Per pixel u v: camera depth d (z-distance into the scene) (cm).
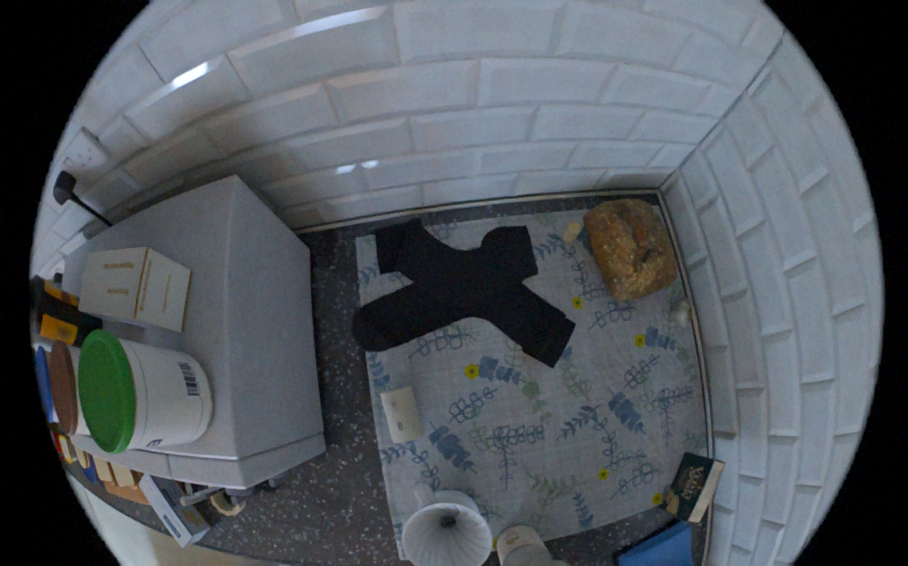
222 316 29.8
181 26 15.5
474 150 45.9
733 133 37.0
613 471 50.6
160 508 40.5
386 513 49.2
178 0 12.1
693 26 22.7
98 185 28.4
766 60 23.2
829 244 23.3
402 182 50.6
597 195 61.1
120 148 25.1
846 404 19.2
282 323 43.0
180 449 26.7
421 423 52.5
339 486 50.1
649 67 30.8
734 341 45.4
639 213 51.3
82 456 42.7
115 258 22.9
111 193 31.4
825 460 21.1
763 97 27.8
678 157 49.7
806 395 28.4
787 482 28.7
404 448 51.6
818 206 24.1
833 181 20.0
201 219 32.1
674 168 54.3
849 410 18.1
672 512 44.8
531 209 60.3
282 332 42.6
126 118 22.0
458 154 46.0
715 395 50.6
